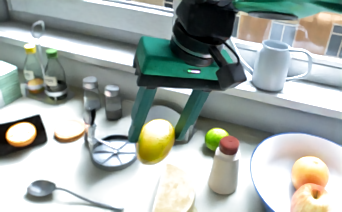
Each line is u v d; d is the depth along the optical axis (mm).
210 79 382
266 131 742
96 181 520
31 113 659
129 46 814
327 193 484
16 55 816
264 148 575
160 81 349
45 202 448
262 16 252
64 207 449
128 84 767
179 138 460
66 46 756
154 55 324
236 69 299
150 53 323
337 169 589
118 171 553
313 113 692
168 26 759
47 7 811
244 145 679
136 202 495
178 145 647
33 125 587
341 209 523
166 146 427
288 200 539
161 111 640
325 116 689
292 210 483
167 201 475
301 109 666
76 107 718
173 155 617
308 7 219
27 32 808
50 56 674
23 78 794
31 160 525
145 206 491
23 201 443
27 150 547
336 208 530
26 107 675
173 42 343
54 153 559
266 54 649
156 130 429
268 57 645
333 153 600
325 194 483
